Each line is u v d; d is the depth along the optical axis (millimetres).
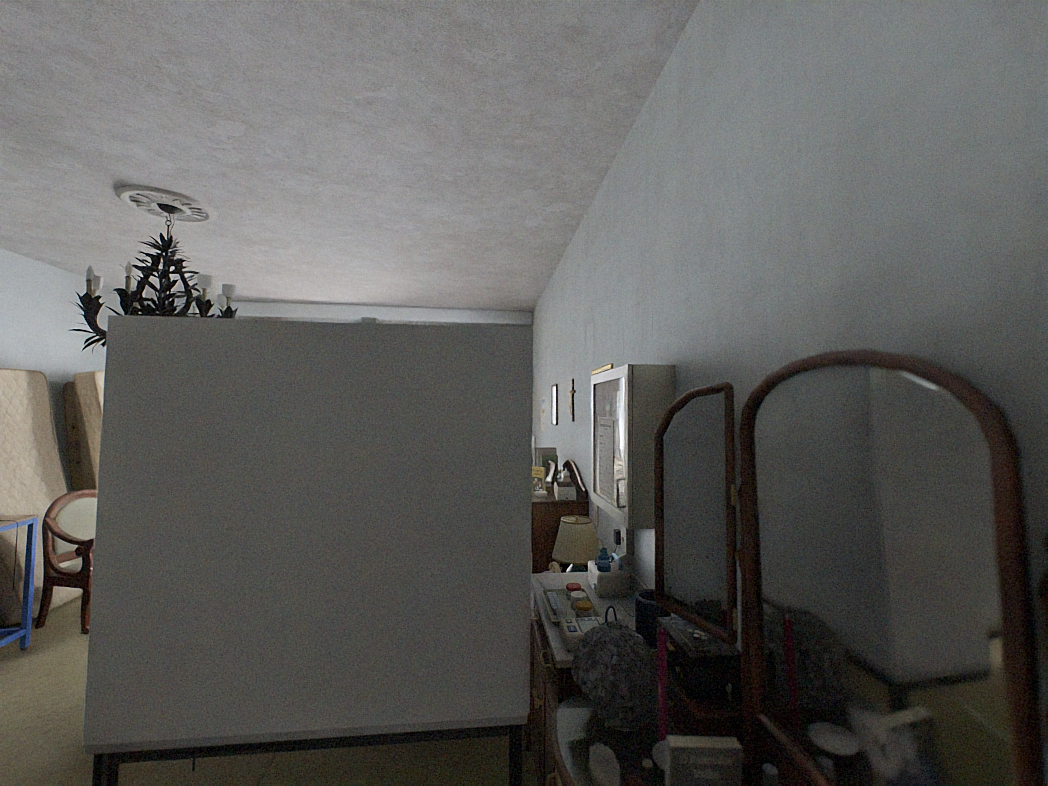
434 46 1579
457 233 3242
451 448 1086
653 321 1731
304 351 1059
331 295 5030
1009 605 497
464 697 1059
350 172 2421
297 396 1052
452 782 1891
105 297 4639
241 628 1013
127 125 2034
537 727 1782
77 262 3960
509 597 1083
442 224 3087
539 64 1657
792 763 914
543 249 3548
